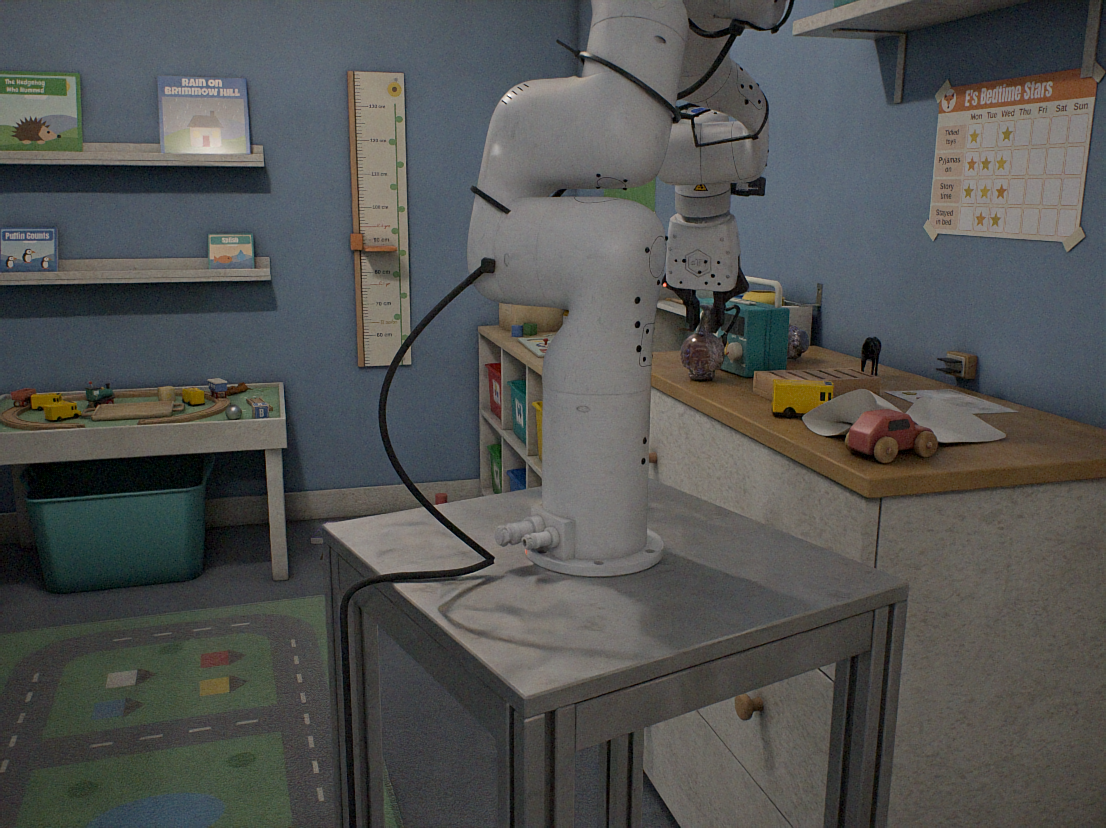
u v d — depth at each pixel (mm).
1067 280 1251
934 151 1487
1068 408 1261
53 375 2940
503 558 880
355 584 822
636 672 687
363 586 823
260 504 3173
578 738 673
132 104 2840
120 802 1730
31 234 2817
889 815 1094
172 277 2876
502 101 860
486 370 3255
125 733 1949
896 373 1538
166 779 1798
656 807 1733
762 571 853
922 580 1036
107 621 2451
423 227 3133
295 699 2082
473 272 835
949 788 1109
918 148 1523
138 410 2726
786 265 1934
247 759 1862
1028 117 1297
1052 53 1254
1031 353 1317
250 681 2157
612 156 816
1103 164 1187
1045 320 1290
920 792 1099
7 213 2816
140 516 2625
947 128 1453
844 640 804
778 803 1214
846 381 1327
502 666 681
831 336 1791
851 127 1694
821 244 1807
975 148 1398
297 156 2988
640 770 1206
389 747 1915
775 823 1225
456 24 3027
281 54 2915
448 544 914
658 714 709
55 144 2745
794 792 1173
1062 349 1265
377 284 3122
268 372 3103
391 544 913
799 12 1837
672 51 828
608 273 788
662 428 1518
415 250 3142
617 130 808
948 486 1004
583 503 841
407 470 3292
